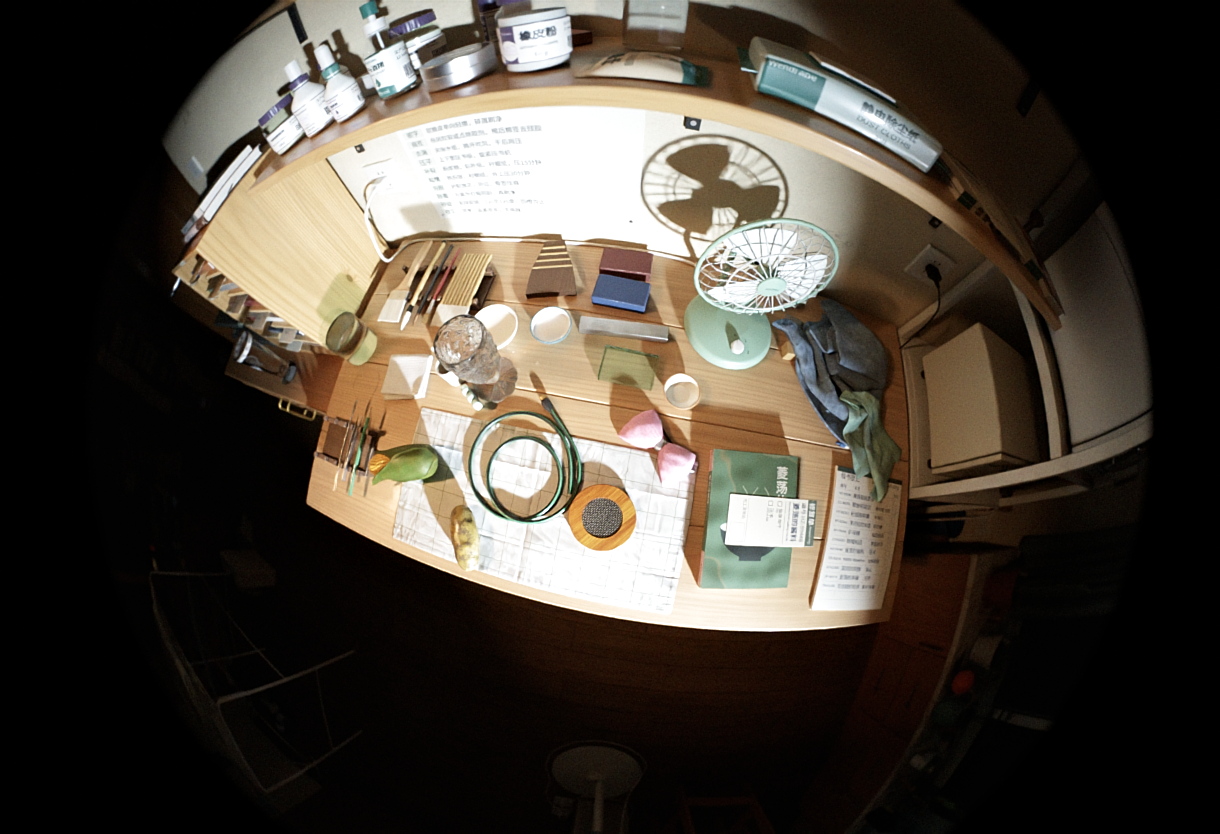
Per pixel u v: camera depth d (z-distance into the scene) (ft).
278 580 3.375
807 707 3.077
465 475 1.602
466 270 1.836
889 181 0.508
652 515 1.560
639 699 3.250
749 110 0.492
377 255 1.972
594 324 1.769
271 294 1.122
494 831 2.173
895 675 2.435
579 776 2.713
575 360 1.773
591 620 3.562
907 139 0.428
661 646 3.467
